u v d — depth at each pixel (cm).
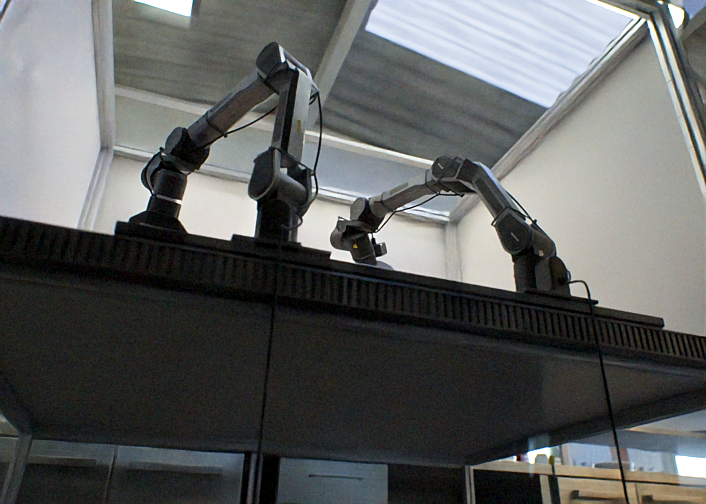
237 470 184.6
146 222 112.2
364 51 304.2
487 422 145.5
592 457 759.6
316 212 223.0
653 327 96.7
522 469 221.8
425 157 367.2
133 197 199.2
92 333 90.5
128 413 143.1
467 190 123.4
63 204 158.5
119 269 64.6
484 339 82.5
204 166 210.1
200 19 278.5
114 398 129.1
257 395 124.5
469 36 286.6
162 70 305.2
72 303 79.6
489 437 163.8
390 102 333.7
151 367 106.8
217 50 295.1
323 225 221.5
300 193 88.2
